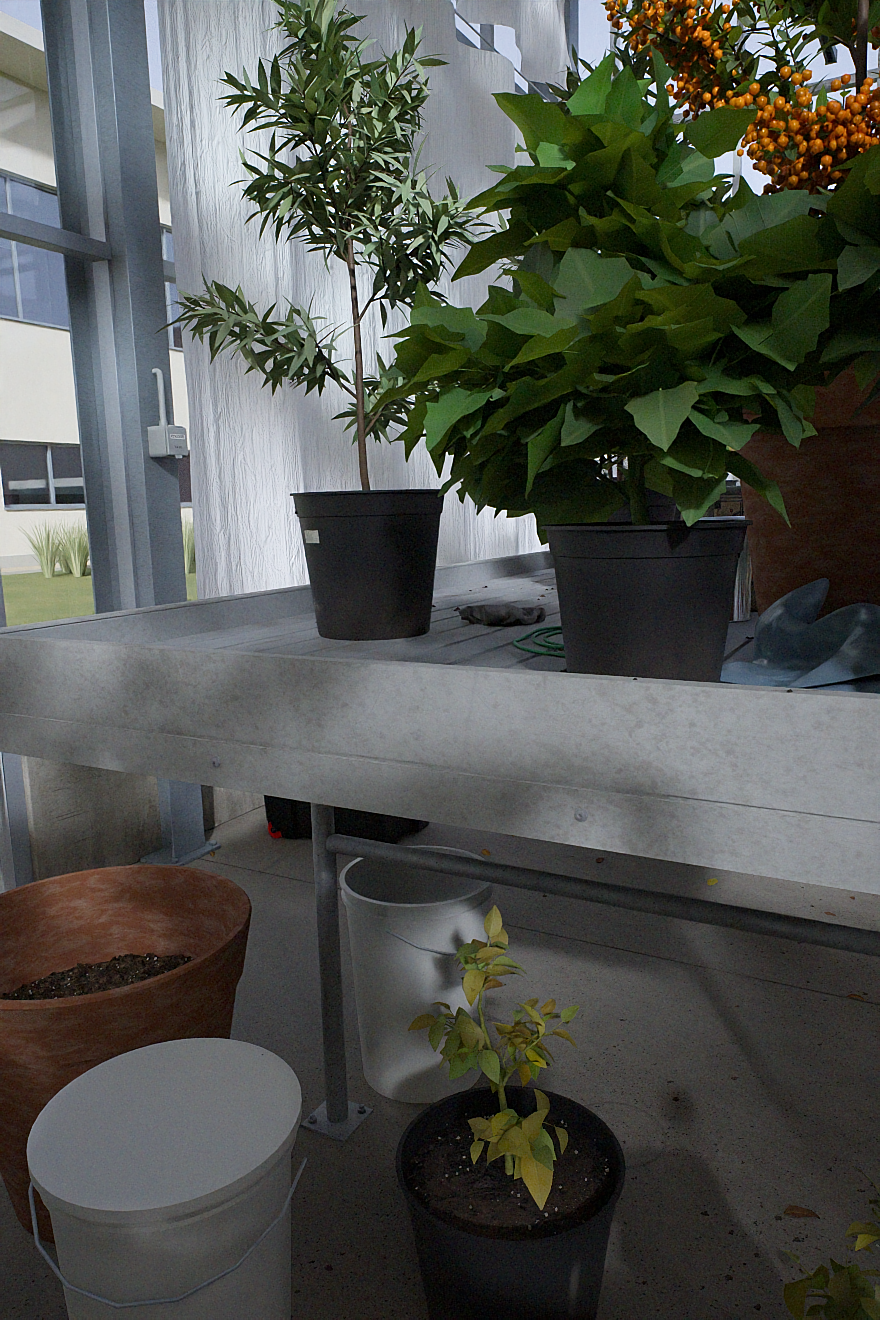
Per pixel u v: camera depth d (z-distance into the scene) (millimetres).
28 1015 1045
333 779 777
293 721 788
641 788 645
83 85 2238
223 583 2513
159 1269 807
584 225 706
